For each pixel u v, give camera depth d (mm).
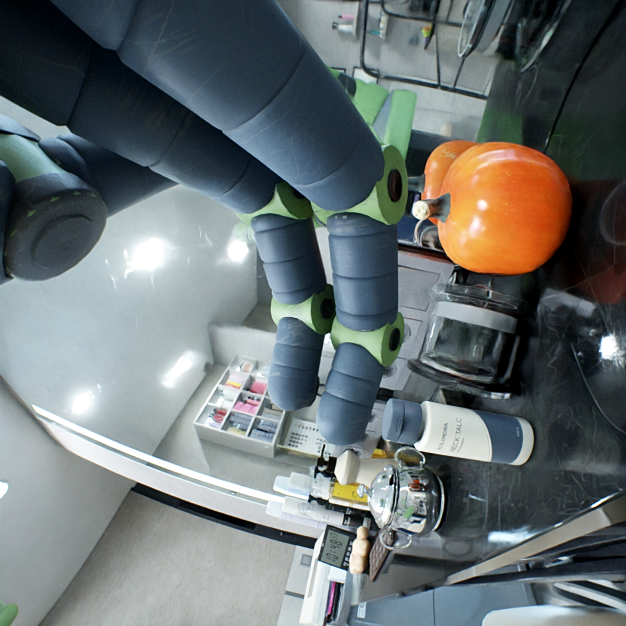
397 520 319
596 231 170
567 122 207
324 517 728
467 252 218
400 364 418
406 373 427
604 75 173
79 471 1527
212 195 53
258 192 55
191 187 51
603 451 135
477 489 265
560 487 160
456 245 224
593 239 173
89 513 1621
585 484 141
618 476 122
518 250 194
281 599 1633
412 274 332
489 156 186
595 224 172
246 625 1480
